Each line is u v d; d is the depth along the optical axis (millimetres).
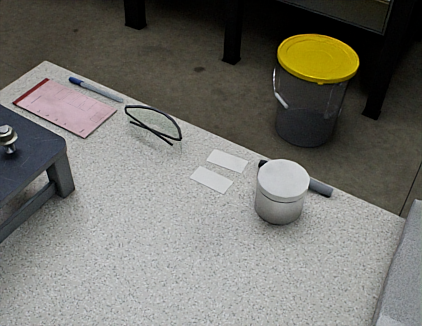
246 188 854
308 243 776
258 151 2072
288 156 2057
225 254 757
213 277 727
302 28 2803
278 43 2677
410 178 1989
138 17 2674
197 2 2979
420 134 2187
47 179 852
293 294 710
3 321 659
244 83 2405
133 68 2465
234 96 2330
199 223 797
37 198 773
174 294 704
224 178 868
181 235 779
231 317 682
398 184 1963
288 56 1922
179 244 767
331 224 804
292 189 758
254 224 800
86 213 803
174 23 2790
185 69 2472
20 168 719
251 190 851
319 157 2059
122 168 878
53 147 753
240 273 733
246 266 743
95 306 685
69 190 824
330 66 1882
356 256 760
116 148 913
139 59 2523
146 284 714
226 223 799
